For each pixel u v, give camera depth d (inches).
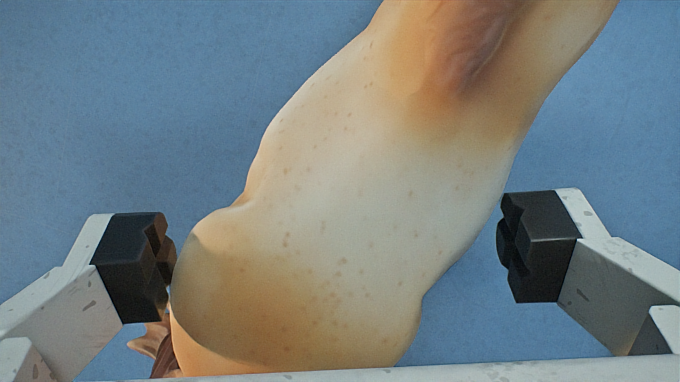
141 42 8.39
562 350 8.81
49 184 9.04
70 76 8.61
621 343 3.76
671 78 7.78
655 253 8.34
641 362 2.62
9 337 3.39
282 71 8.28
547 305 8.68
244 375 2.73
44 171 9.00
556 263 3.95
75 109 8.72
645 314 3.49
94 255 3.95
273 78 8.31
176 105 8.55
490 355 8.95
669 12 7.60
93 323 4.00
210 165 8.71
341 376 2.66
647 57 7.75
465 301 8.79
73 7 8.37
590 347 8.76
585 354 8.79
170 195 8.88
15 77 8.70
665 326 3.09
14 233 9.29
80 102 8.68
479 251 8.59
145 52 8.41
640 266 3.50
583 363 2.64
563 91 7.96
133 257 3.91
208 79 8.41
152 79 8.49
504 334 8.85
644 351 3.24
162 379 2.74
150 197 8.92
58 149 8.89
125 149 8.78
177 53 8.37
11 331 3.39
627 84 7.85
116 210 9.03
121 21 8.35
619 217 8.27
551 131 8.09
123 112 8.65
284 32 8.15
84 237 4.11
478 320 8.84
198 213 8.90
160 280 4.31
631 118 7.95
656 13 7.62
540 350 8.85
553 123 8.07
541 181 8.26
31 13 8.45
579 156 8.13
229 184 8.74
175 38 8.32
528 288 4.12
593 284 3.79
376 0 7.93
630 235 8.31
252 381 2.66
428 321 8.93
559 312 8.68
